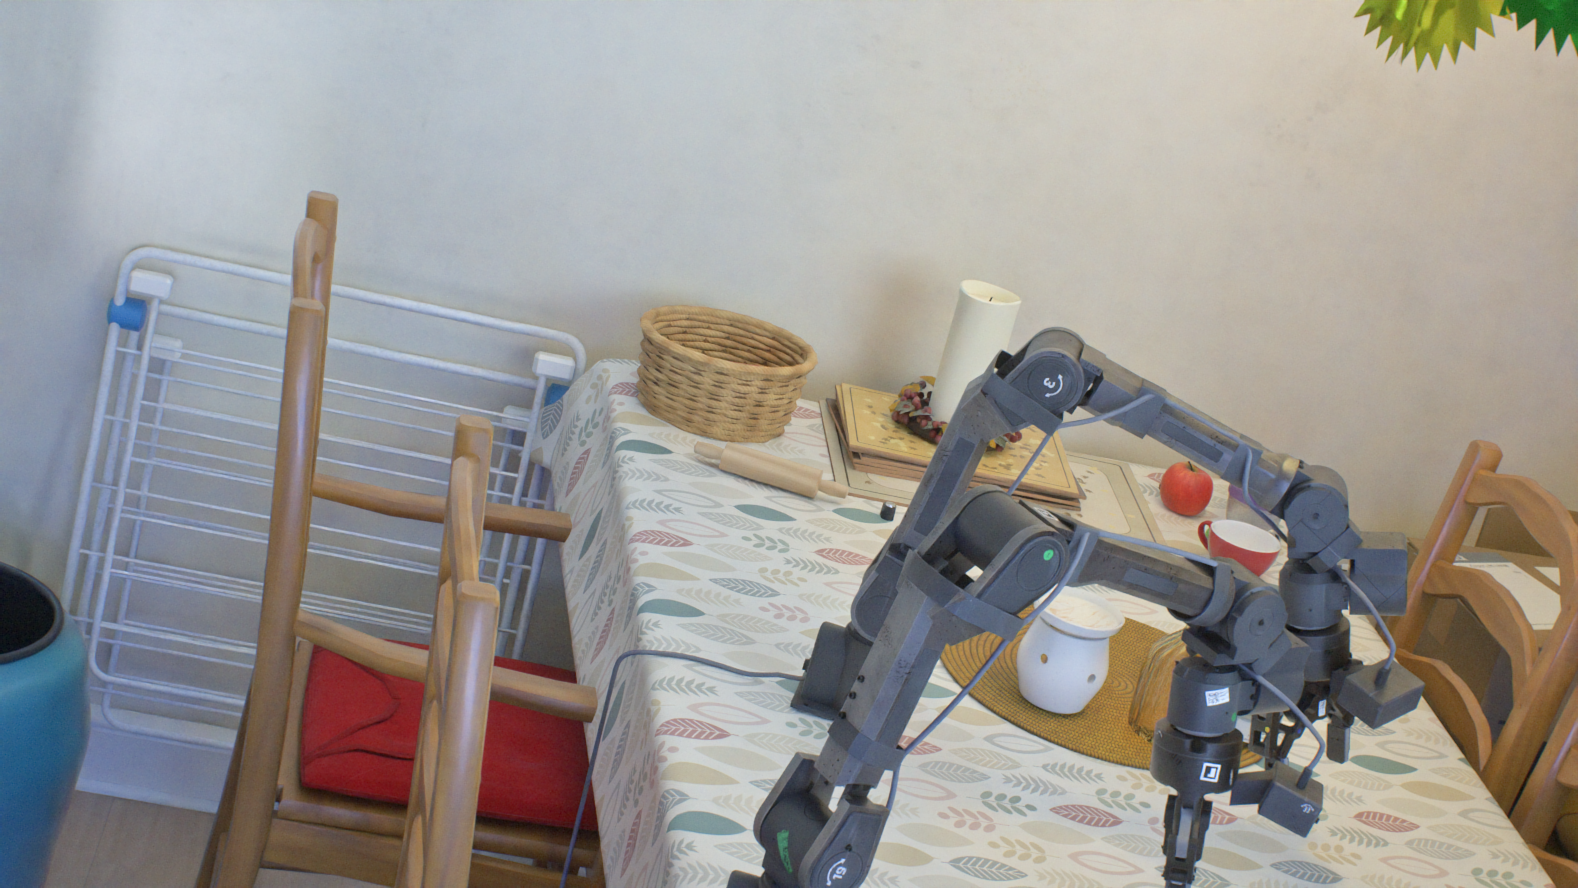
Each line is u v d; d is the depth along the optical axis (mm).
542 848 2903
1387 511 3617
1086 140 3386
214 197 3328
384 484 3491
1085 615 2736
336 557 3415
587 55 3296
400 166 3331
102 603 3393
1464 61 3385
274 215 3342
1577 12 2261
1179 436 2451
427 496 3172
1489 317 3521
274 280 3336
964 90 3349
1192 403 3535
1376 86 3388
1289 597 2484
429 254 3377
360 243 3365
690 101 3328
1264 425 3555
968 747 2609
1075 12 3322
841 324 3455
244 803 2841
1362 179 3434
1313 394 3543
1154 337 3495
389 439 3467
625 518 2944
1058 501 3256
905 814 2449
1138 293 3470
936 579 2021
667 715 2514
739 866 2283
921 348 3476
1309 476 2450
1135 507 3338
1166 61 3355
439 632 2326
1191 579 2161
